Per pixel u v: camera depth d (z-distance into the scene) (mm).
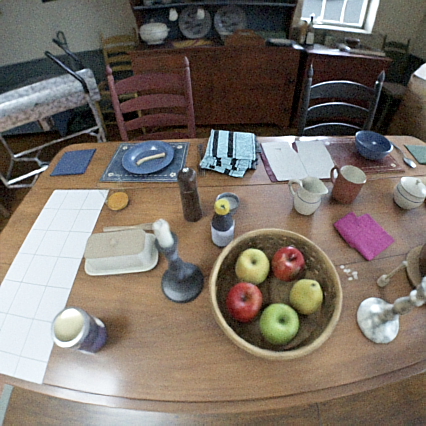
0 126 1109
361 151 792
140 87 1035
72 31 1996
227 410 308
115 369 338
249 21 2060
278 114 2250
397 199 627
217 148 772
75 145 906
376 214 619
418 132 1774
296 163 794
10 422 564
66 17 1898
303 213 622
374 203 652
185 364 355
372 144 855
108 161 819
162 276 489
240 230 594
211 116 2237
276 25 2088
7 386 669
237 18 2029
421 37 2052
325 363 347
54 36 2000
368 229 577
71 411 658
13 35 1918
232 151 765
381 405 670
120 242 490
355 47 1995
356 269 494
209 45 1832
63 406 667
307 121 2365
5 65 2105
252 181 736
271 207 653
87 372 327
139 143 864
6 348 330
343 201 646
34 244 534
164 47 1824
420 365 327
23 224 583
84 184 723
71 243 547
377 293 443
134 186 719
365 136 860
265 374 341
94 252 466
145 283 479
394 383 728
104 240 492
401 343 354
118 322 408
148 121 1135
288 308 379
